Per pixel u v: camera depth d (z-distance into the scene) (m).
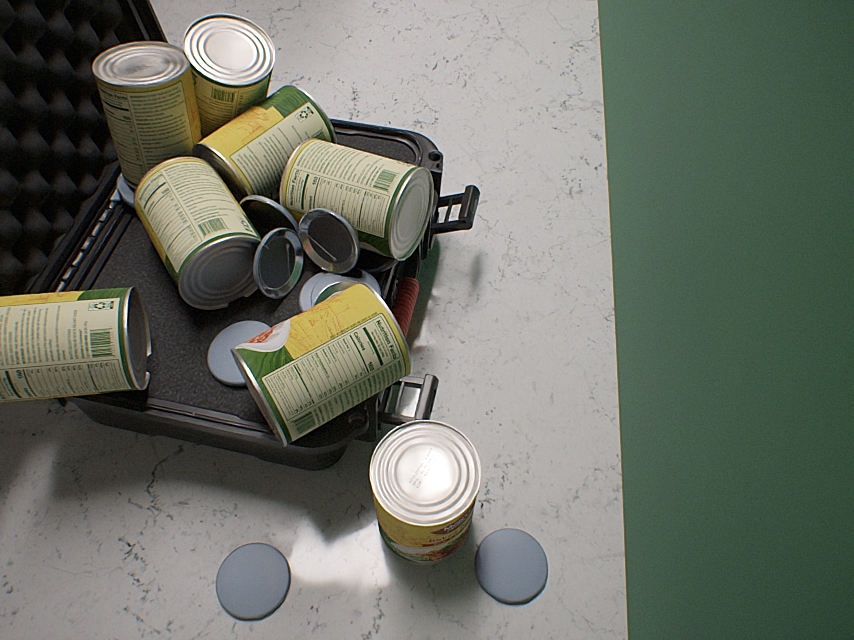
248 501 0.559
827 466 0.260
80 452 0.581
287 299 0.565
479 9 0.942
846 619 0.236
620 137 0.713
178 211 0.521
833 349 0.264
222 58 0.573
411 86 0.849
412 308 0.634
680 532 0.416
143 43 0.573
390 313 0.462
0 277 0.512
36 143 0.526
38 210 0.542
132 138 0.558
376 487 0.464
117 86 0.524
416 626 0.507
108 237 0.595
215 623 0.507
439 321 0.657
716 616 0.349
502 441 0.590
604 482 0.570
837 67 0.280
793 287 0.303
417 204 0.559
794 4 0.326
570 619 0.511
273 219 0.570
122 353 0.464
